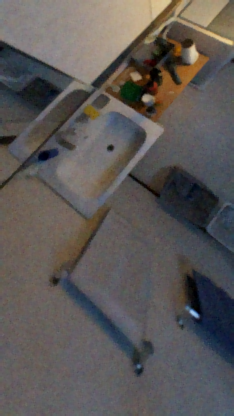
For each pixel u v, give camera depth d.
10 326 0.390
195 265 0.941
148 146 0.871
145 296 0.562
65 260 0.586
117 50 0.429
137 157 0.860
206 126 1.668
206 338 0.613
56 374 0.366
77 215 0.796
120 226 0.797
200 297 0.671
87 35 0.304
